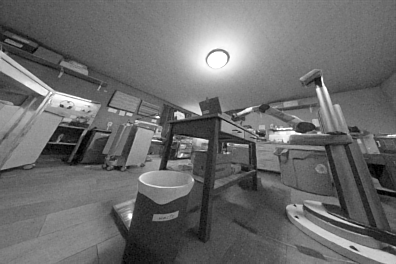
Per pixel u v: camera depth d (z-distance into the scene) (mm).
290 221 692
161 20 1235
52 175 1078
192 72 2065
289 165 1470
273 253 460
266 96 2696
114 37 1497
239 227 596
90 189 865
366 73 1710
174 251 394
